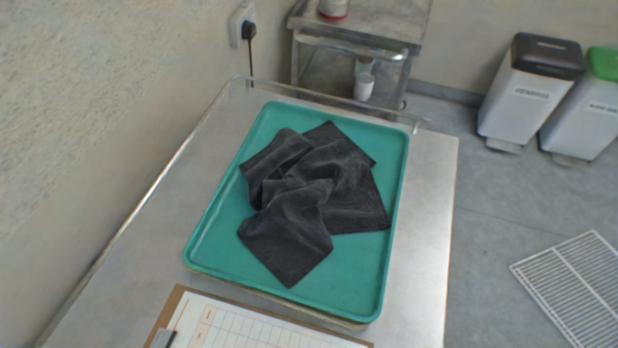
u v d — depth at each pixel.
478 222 1.912
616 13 1.883
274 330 0.589
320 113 0.859
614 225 1.936
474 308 1.632
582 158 2.170
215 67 1.047
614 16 1.895
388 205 0.723
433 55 2.320
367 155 0.797
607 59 1.842
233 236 0.667
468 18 2.106
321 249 0.635
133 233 0.690
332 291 0.611
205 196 0.748
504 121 2.147
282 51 1.613
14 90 0.503
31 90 0.527
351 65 1.832
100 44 0.625
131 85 0.727
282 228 0.658
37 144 0.560
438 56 2.315
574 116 1.998
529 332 1.578
